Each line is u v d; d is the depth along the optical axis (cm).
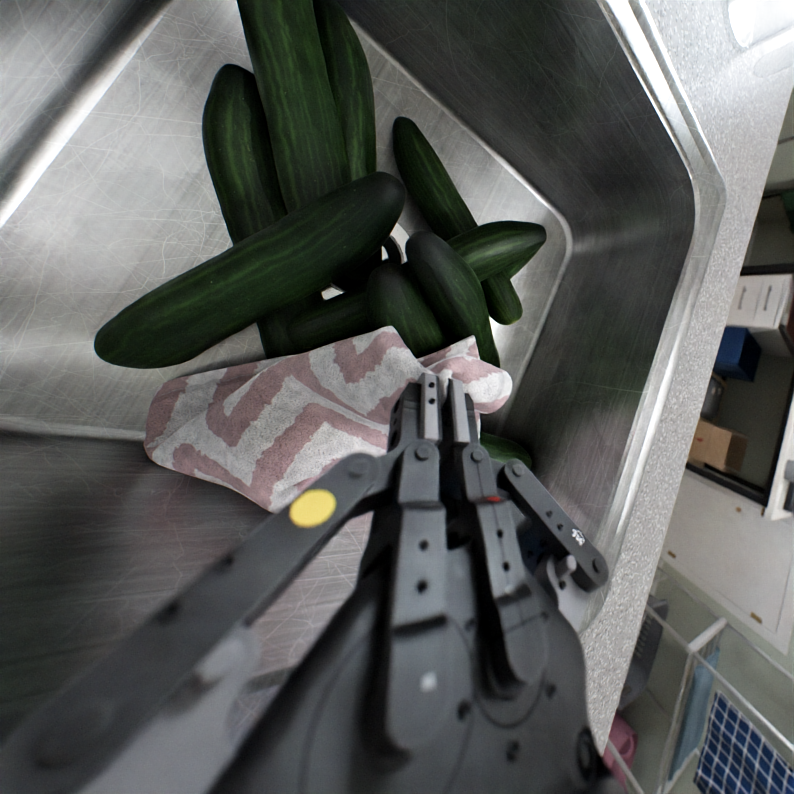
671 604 206.5
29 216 15.2
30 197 15.2
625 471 24.5
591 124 24.7
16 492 13.0
